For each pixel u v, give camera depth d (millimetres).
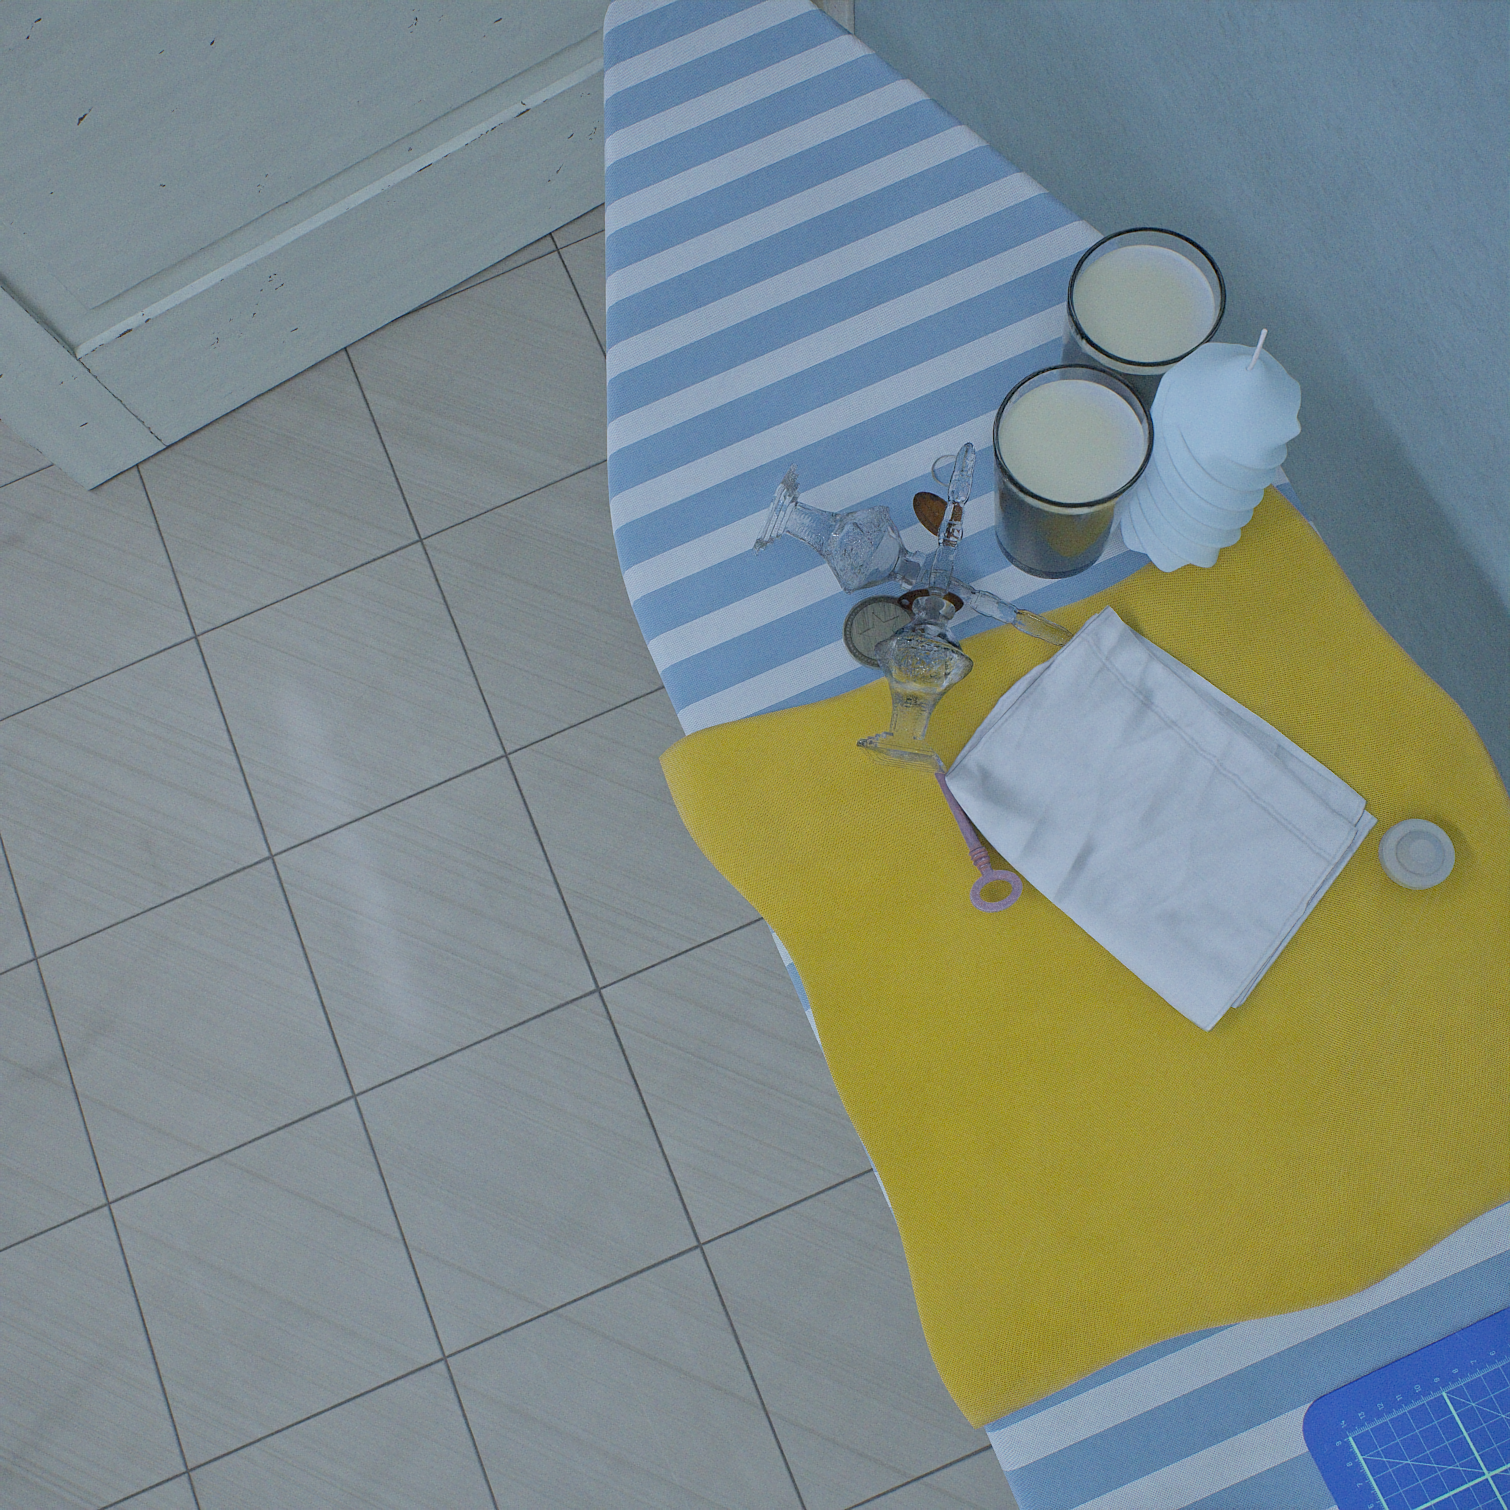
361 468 1879
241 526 1873
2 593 1879
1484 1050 752
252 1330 1641
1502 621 986
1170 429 711
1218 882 774
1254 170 1050
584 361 1889
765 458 861
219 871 1769
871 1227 1613
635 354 883
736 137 913
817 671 828
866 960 787
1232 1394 724
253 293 1740
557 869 1736
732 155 910
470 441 1875
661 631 841
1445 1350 718
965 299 874
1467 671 1056
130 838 1788
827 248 889
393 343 1917
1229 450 700
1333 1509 709
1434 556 1034
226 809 1787
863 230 890
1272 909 768
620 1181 1646
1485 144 805
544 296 1915
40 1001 1749
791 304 883
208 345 1777
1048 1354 731
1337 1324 728
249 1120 1696
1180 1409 724
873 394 865
